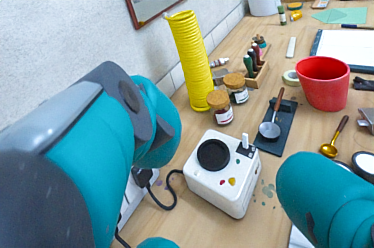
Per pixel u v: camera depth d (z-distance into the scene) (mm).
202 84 642
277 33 947
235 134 550
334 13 959
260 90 665
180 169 508
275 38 914
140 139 51
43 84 488
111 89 54
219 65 853
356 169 395
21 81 458
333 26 869
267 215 383
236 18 1158
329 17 940
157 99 78
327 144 455
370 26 779
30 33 477
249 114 594
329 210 66
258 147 496
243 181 399
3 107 434
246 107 620
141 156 66
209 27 982
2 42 440
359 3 978
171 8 810
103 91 50
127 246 390
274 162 461
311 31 883
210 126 596
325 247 65
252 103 627
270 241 351
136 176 426
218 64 845
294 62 737
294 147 477
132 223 434
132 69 664
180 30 612
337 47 728
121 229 430
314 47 759
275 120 546
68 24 537
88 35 571
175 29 615
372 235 54
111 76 58
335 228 62
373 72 593
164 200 456
